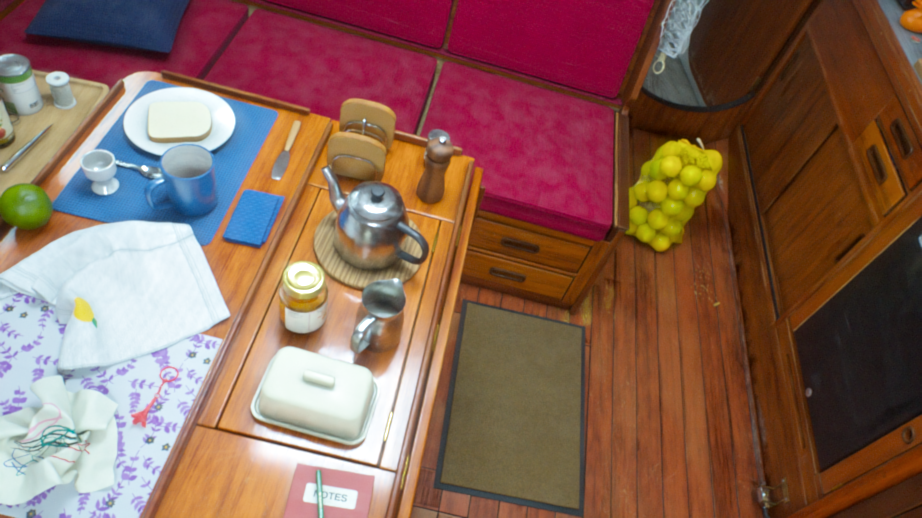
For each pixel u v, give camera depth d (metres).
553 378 1.900
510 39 1.974
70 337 0.874
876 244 1.647
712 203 2.575
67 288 0.904
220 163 1.160
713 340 2.138
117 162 1.105
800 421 1.785
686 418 1.929
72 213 1.029
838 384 1.644
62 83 1.410
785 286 2.063
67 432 0.784
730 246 2.442
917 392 1.383
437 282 1.106
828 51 2.110
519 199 1.715
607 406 1.895
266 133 1.230
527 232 1.815
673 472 1.810
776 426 1.869
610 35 1.941
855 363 1.601
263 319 0.997
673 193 2.101
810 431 1.721
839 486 1.545
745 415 1.982
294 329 0.972
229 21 1.905
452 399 1.796
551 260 1.890
